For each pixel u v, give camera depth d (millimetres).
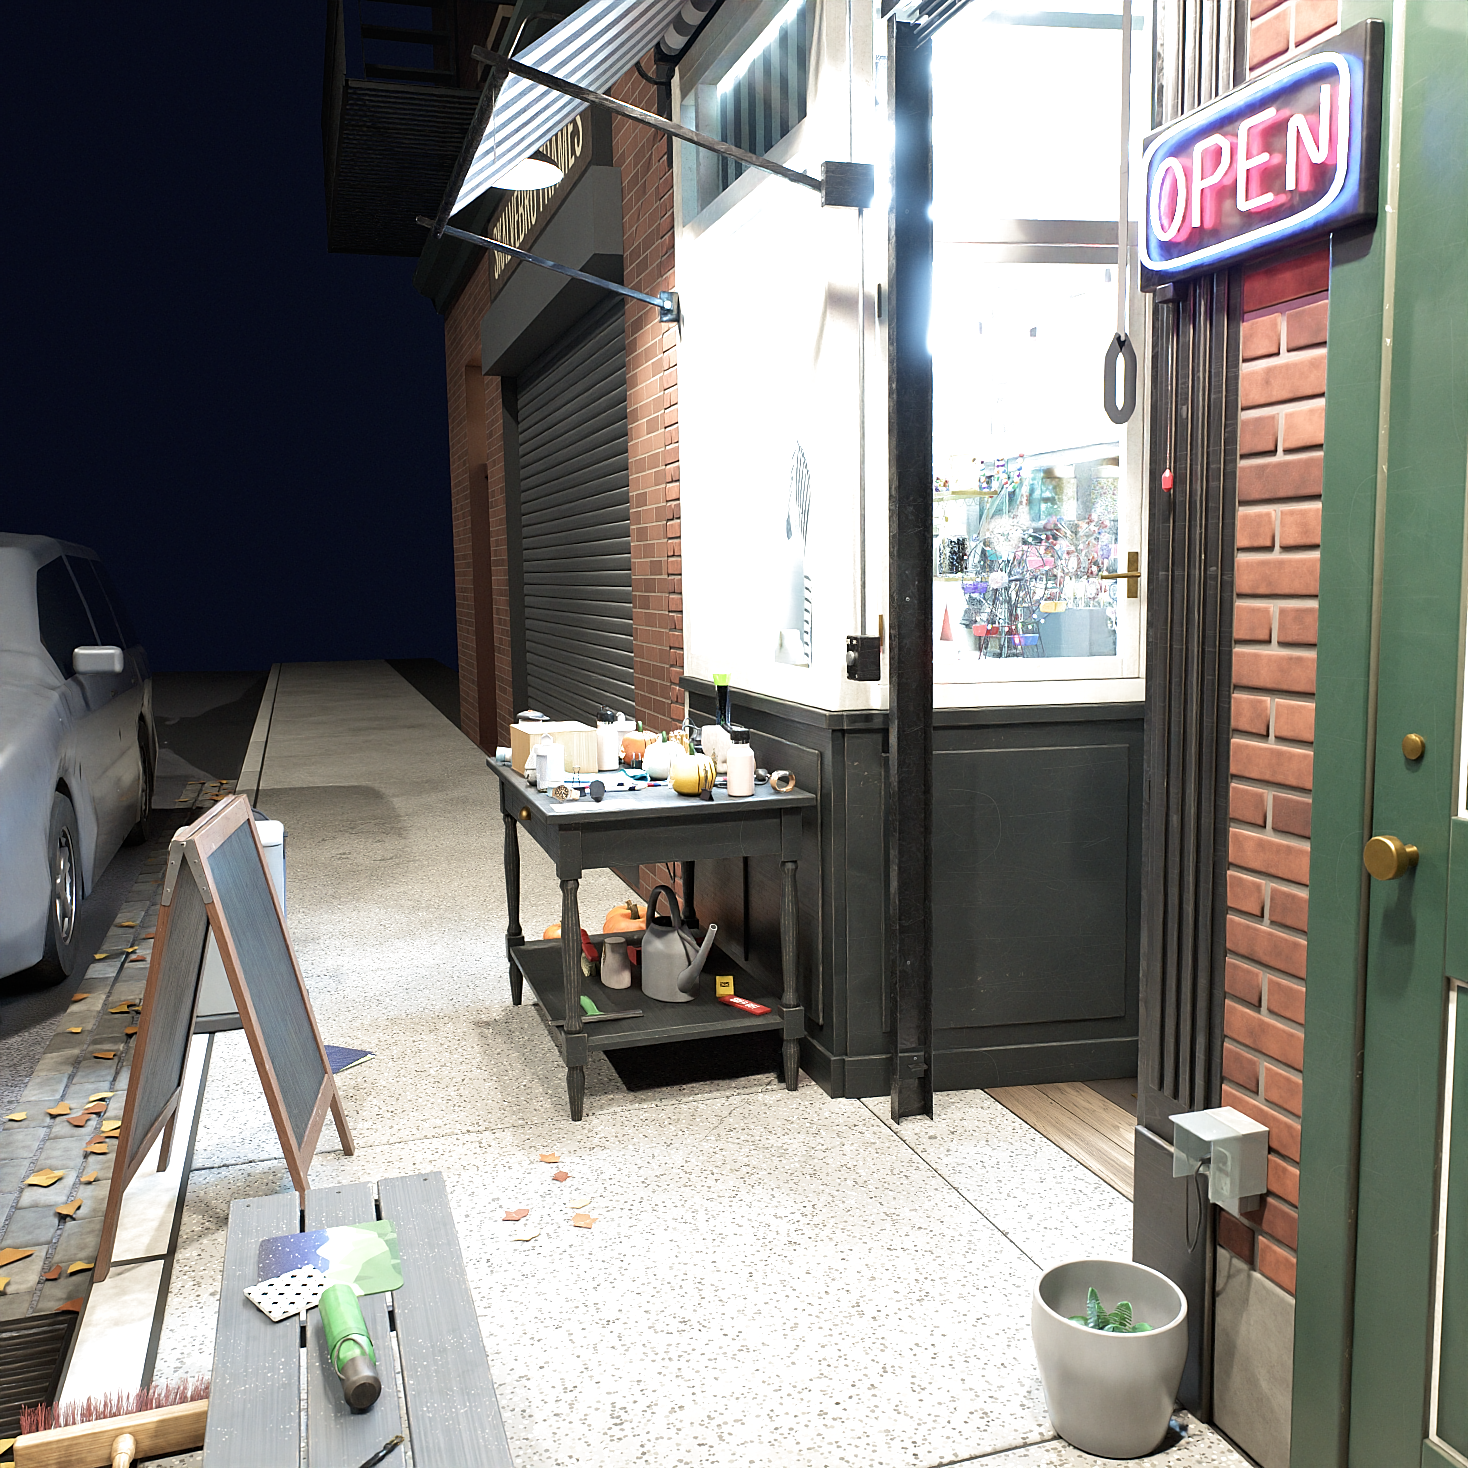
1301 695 1911
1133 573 3466
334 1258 2009
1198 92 2044
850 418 3372
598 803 3404
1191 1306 2188
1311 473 1863
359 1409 1648
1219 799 2085
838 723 3434
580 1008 3695
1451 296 1622
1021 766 3512
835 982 3526
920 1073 3566
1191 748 2130
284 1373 1726
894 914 3325
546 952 4248
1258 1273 2065
